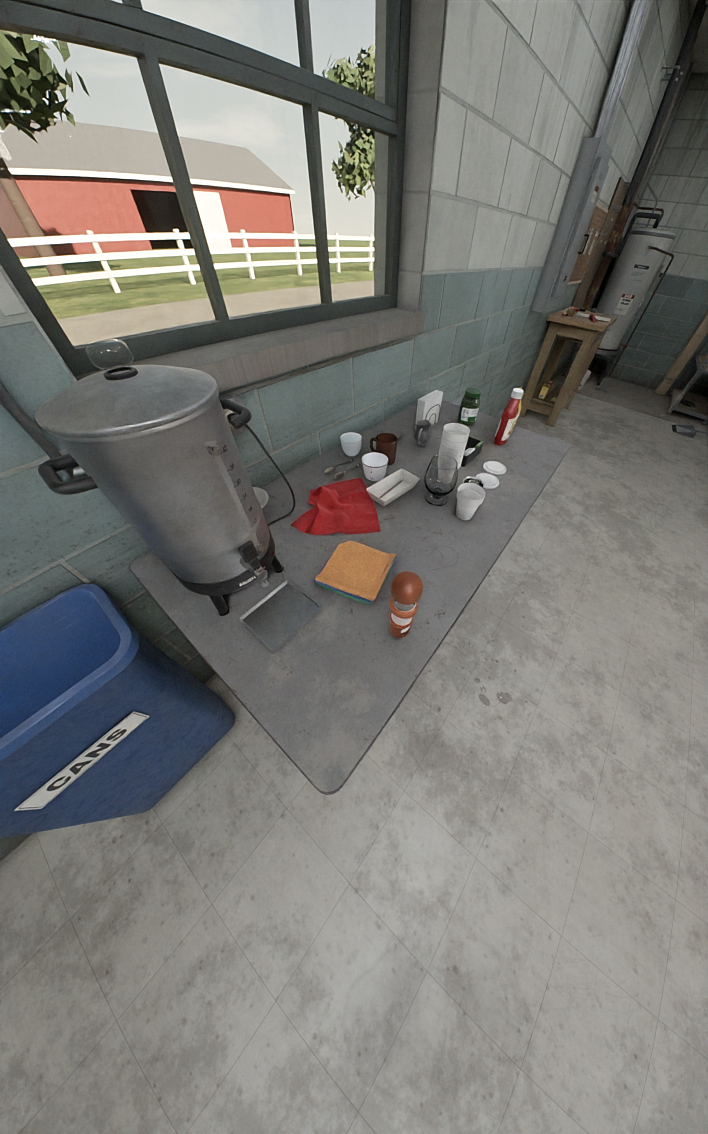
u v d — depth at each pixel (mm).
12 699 617
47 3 334
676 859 895
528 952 765
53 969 696
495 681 1274
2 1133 506
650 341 3770
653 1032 659
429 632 621
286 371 790
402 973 737
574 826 954
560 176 1465
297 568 720
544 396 2955
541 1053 645
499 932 792
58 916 763
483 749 1102
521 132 1066
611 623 1486
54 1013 645
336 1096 598
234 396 716
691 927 789
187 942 754
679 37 1789
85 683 503
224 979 714
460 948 770
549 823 959
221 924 782
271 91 572
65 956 714
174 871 848
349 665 568
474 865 887
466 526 845
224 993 698
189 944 752
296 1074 618
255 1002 692
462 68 748
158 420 318
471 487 845
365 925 795
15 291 401
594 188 1599
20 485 507
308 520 833
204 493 408
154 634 900
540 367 2756
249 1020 671
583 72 1166
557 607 1540
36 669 631
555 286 1925
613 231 2467
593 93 1311
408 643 602
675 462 2648
